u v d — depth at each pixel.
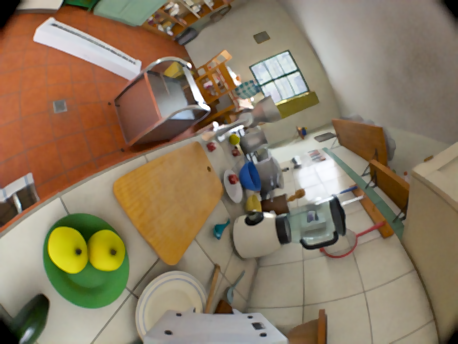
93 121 0.873
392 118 1.022
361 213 0.551
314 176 1.112
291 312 0.342
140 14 1.177
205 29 2.559
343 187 0.798
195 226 0.357
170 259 0.259
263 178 0.951
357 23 0.696
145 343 0.053
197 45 2.773
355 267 0.361
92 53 0.740
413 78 0.478
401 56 0.474
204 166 0.478
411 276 0.179
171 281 0.238
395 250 0.297
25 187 0.087
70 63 0.611
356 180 0.779
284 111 2.861
